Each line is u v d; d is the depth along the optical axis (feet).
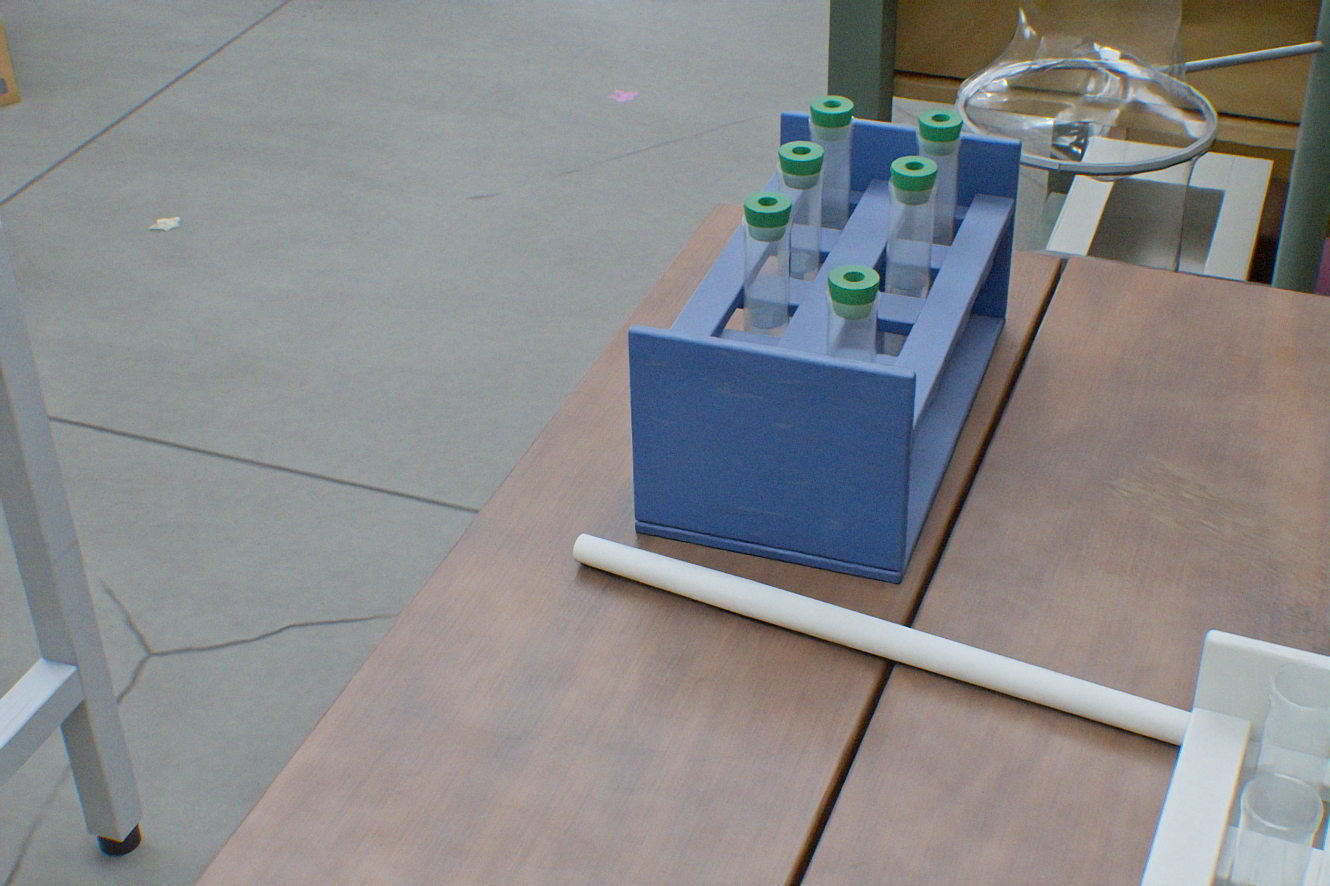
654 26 10.254
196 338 7.695
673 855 1.738
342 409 7.250
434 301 7.903
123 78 9.819
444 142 9.134
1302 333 2.456
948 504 2.168
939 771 1.819
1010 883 1.703
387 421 7.178
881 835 1.753
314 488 6.833
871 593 2.040
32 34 10.321
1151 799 1.784
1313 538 2.104
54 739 5.791
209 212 8.588
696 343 1.967
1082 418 2.306
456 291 7.967
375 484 6.846
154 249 8.314
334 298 7.938
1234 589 2.035
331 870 1.730
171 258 8.245
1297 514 2.141
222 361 7.548
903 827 1.761
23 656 6.109
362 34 10.237
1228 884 1.480
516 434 7.091
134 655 6.103
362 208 8.593
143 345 7.659
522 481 2.220
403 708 1.905
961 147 2.354
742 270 2.230
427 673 1.948
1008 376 2.388
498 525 2.151
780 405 1.973
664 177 8.790
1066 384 2.368
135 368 7.517
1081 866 1.718
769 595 1.982
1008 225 2.375
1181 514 2.145
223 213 8.578
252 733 5.796
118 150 9.127
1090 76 3.962
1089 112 3.983
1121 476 2.206
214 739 5.778
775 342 2.136
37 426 4.634
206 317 7.830
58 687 4.918
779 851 1.739
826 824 1.771
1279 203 6.982
